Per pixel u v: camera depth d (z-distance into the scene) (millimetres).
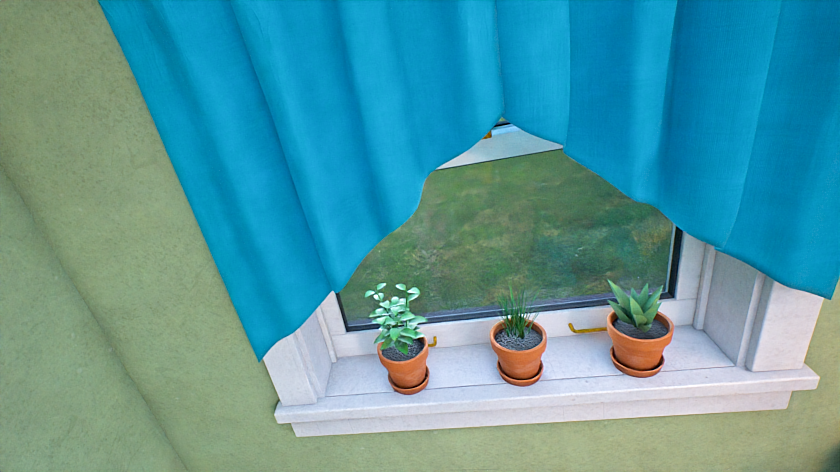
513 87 516
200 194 652
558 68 490
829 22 469
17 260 747
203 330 873
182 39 535
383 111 524
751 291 709
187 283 821
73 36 630
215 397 963
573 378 832
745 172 519
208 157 625
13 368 715
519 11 476
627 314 791
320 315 951
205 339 884
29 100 683
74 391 820
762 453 872
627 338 760
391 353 872
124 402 935
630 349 773
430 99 573
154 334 892
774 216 577
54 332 797
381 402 877
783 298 685
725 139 506
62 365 803
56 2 611
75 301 850
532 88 503
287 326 744
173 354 914
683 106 531
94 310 878
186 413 999
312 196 578
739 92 480
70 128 698
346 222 631
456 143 572
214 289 821
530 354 784
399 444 973
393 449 983
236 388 943
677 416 849
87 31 625
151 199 744
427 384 893
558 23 472
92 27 622
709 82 495
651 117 505
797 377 733
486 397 833
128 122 683
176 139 614
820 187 534
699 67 500
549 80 495
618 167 539
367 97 518
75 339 838
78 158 722
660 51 474
